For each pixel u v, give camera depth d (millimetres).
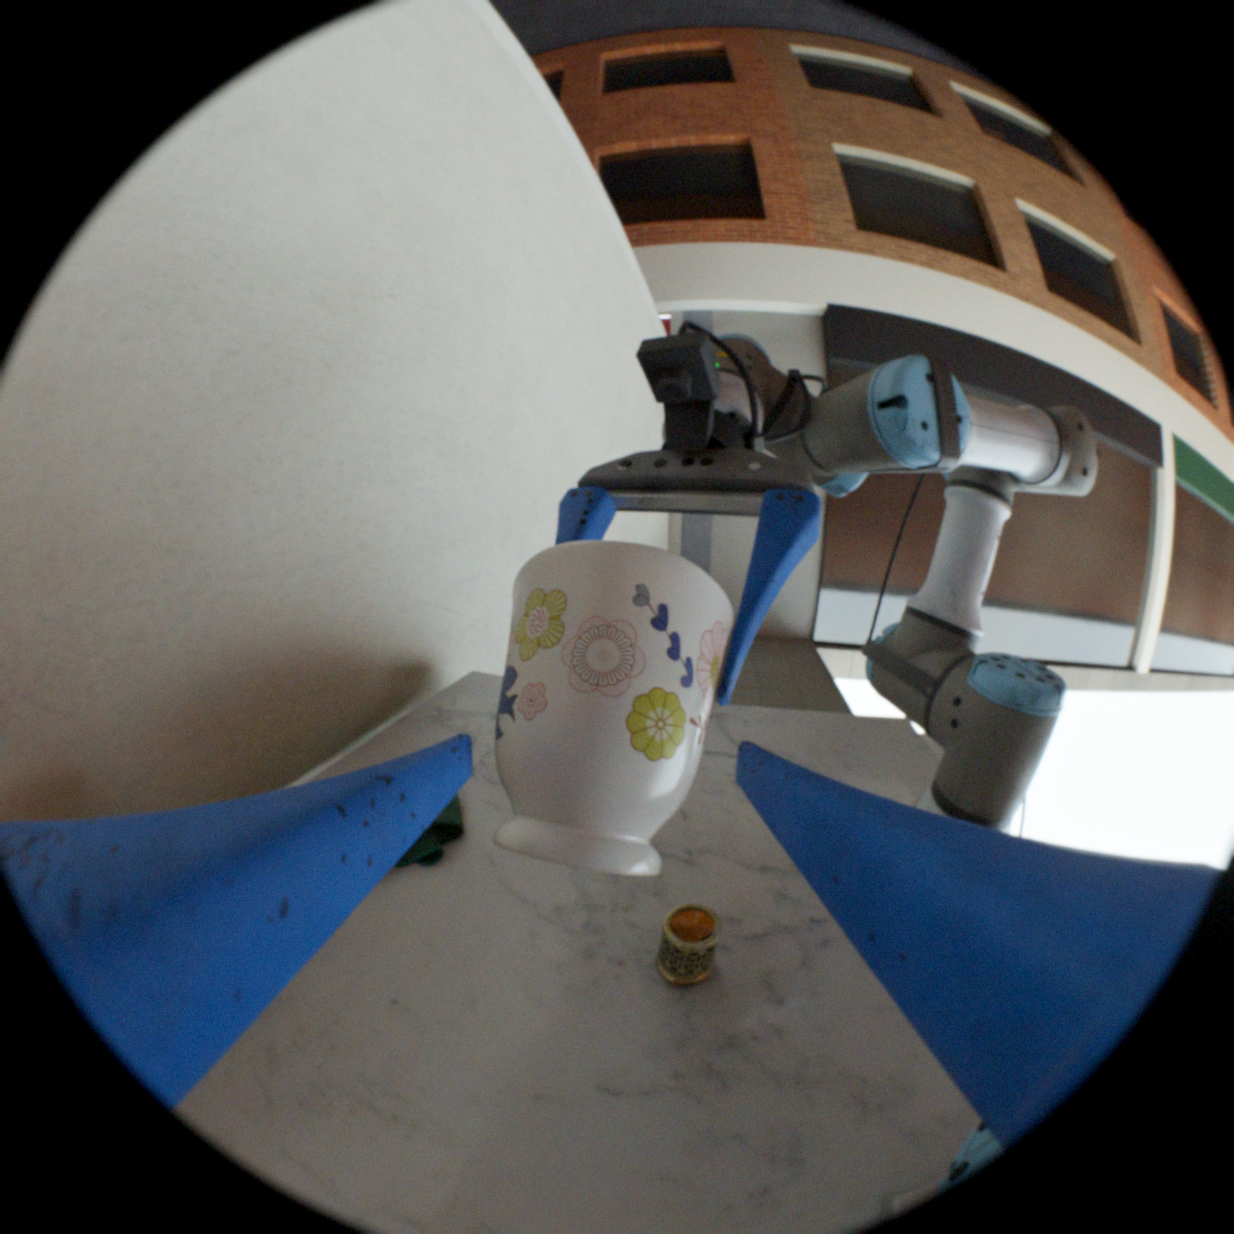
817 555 3555
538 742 105
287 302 312
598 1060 157
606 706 106
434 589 746
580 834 100
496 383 847
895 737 520
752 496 190
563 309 1118
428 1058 140
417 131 330
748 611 150
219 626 331
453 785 82
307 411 407
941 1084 80
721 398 213
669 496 210
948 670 270
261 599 390
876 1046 131
